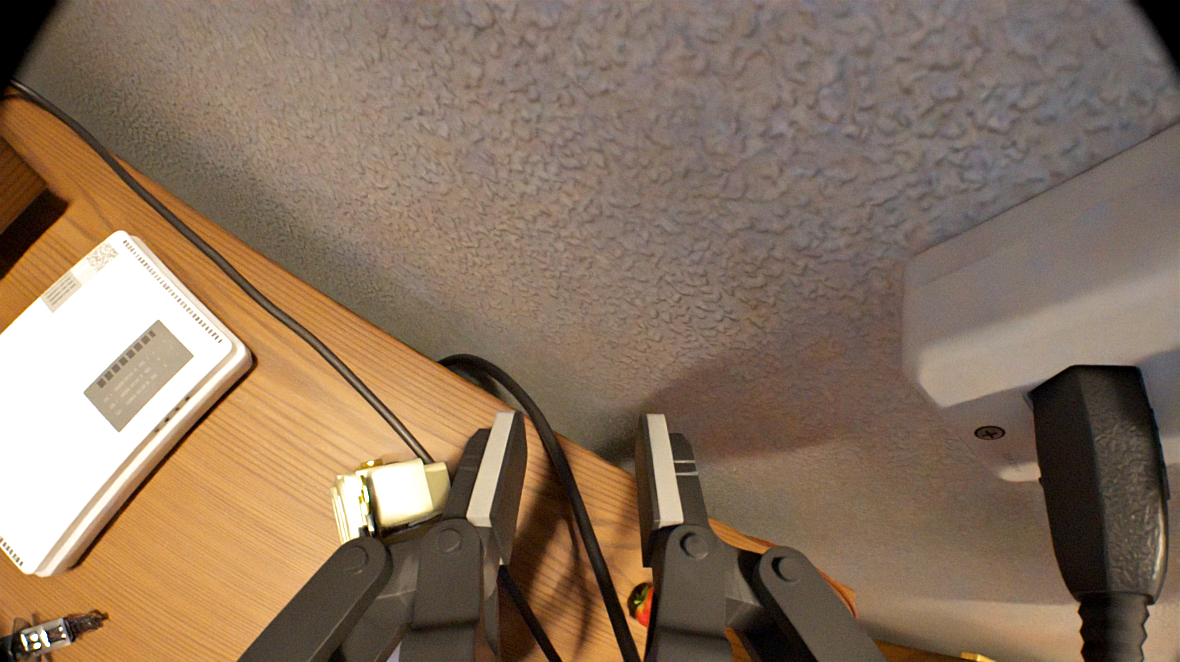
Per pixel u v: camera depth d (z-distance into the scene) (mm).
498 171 117
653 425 106
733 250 108
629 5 65
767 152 80
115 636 110
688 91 76
